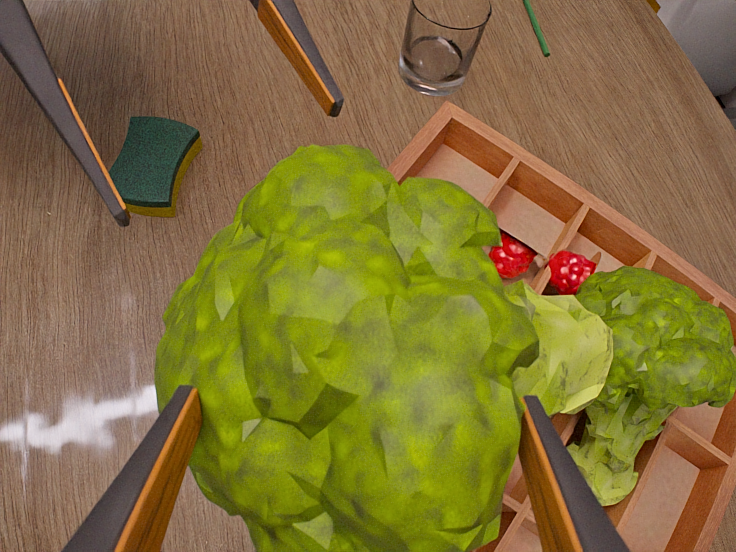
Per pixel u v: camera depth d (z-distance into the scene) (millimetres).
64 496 380
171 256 471
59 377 416
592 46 646
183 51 563
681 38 1168
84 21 568
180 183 498
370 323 118
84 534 83
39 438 394
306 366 116
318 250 125
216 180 506
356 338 117
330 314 116
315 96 204
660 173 579
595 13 675
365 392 116
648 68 647
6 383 407
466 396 113
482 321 117
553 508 101
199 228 485
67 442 397
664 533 422
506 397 116
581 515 94
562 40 642
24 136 499
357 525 116
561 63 625
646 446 425
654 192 567
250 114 539
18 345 421
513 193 537
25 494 375
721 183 588
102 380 421
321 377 115
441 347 114
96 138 508
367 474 111
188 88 544
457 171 538
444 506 109
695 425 465
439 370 114
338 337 115
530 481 117
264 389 123
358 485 113
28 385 409
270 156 523
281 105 548
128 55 553
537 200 530
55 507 376
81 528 84
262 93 552
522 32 637
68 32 559
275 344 118
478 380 116
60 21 565
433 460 108
